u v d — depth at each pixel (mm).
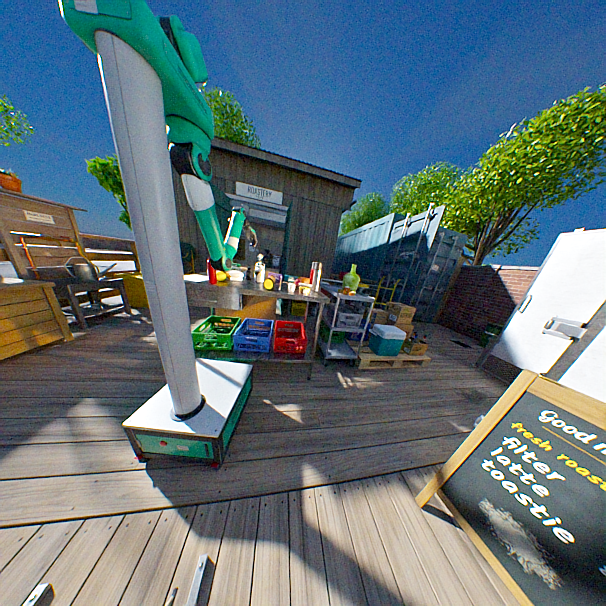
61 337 1368
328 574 527
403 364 1975
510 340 1901
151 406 714
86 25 293
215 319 1603
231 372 1015
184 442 670
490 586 542
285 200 2791
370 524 656
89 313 1697
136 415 665
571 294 1486
